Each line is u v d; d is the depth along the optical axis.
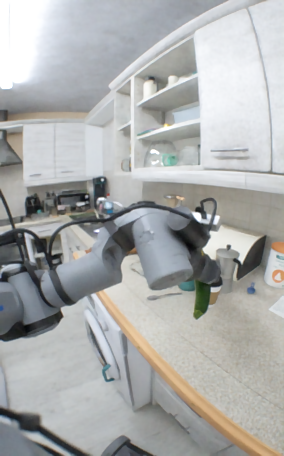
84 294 0.282
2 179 1.926
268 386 0.271
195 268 0.318
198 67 0.580
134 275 0.809
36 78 1.107
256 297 0.608
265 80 0.395
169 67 0.868
